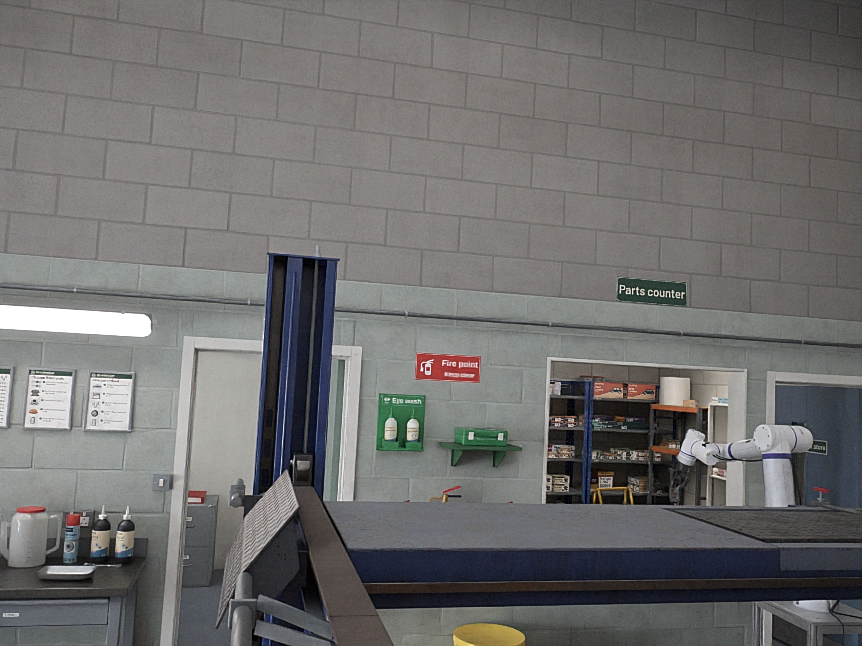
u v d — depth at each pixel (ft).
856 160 17.278
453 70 15.154
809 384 16.865
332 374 15.385
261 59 14.267
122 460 13.231
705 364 16.025
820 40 17.267
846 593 5.995
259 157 14.141
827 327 16.798
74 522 12.603
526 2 15.621
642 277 15.816
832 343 16.596
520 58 15.507
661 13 16.346
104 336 13.298
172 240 13.671
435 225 14.845
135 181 13.594
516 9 15.558
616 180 15.827
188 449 13.636
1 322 12.390
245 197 14.026
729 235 16.371
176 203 13.731
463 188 15.031
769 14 16.995
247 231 13.993
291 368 8.078
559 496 26.667
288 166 14.248
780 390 19.952
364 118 14.655
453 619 14.405
